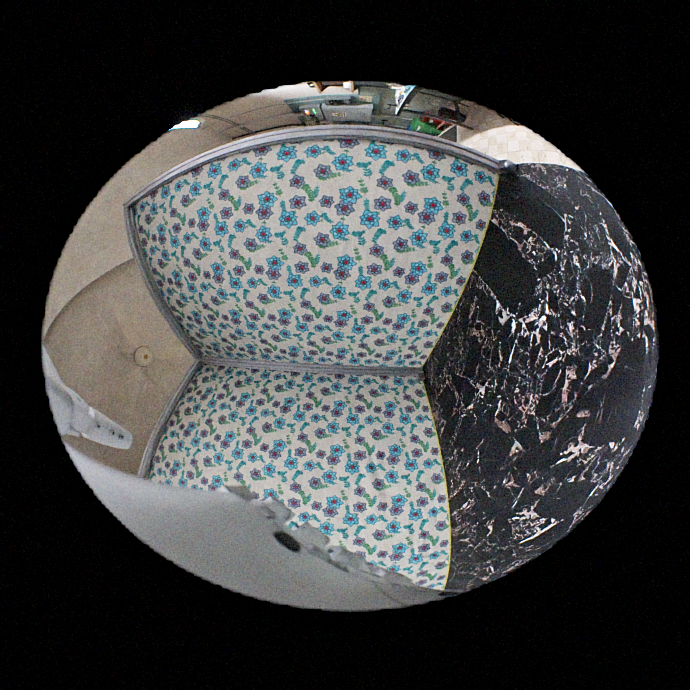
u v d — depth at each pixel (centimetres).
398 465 41.9
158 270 34.4
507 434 23.2
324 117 82.9
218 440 42.8
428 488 35.7
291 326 53.4
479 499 22.3
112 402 75.4
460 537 19.1
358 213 29.2
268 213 28.3
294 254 36.3
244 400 55.6
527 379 21.7
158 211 20.6
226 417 49.6
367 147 17.4
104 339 72.6
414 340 57.1
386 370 66.6
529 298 21.4
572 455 9.1
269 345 60.3
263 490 33.6
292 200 26.5
